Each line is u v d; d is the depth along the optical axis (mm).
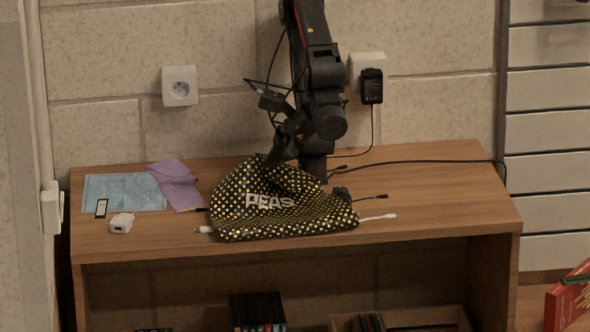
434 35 3262
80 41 3280
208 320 3557
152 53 3289
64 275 3517
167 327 3566
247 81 3039
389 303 3534
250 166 3115
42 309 2737
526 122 3319
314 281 3512
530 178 3374
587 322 3341
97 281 3519
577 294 3327
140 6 3247
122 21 3260
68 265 3503
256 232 3017
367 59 3240
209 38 3273
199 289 3524
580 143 3338
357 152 3341
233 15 3251
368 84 3223
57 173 3409
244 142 3371
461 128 3351
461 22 3249
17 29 2521
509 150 3347
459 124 3347
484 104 3326
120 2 3246
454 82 3306
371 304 3536
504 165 3249
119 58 3295
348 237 3021
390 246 3473
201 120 3351
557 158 3354
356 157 3319
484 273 3299
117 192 3265
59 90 3326
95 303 3543
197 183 3274
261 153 3381
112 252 3042
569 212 3408
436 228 3011
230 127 3357
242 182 3108
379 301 3532
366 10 3241
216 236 3058
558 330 3305
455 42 3268
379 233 3017
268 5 3240
